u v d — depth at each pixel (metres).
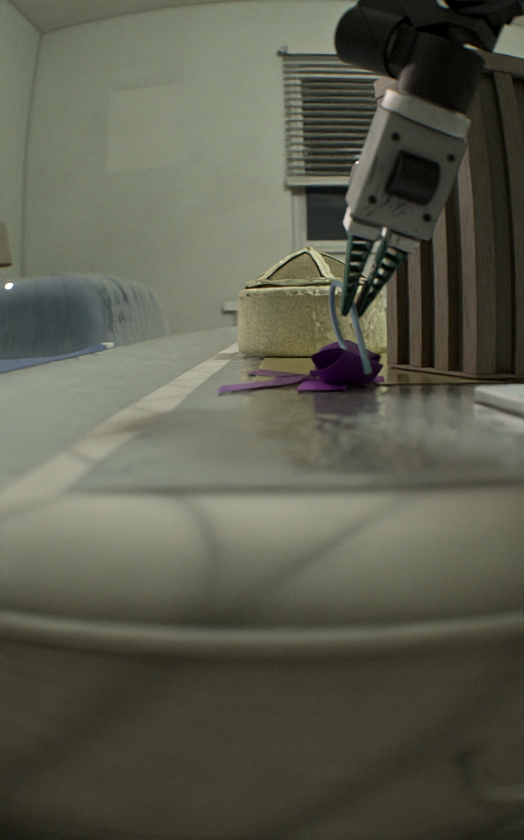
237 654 0.148
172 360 0.797
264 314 0.750
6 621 0.151
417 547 0.167
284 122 2.739
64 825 0.177
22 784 0.171
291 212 2.820
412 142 0.355
